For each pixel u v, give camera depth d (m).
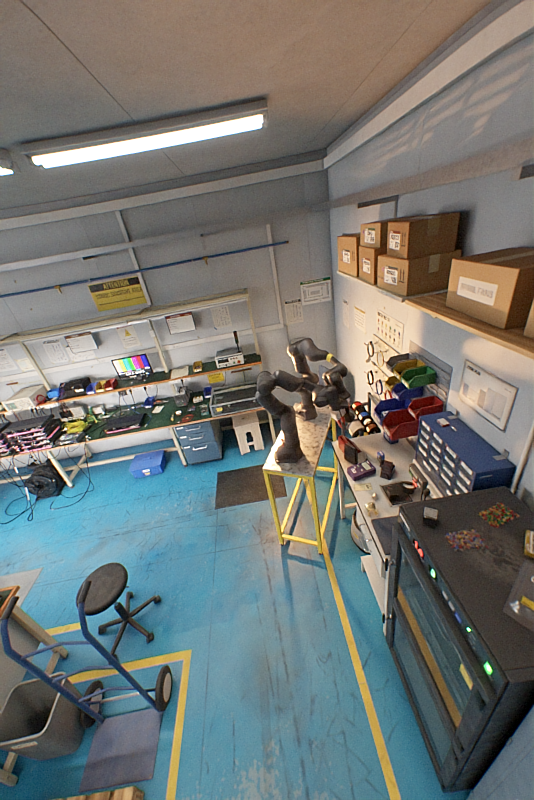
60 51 0.897
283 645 2.073
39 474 3.671
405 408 2.102
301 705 1.818
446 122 1.373
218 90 1.305
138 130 1.502
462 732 1.100
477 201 1.272
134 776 1.703
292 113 1.766
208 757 1.715
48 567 2.917
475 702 0.959
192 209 3.083
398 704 1.763
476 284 1.037
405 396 1.975
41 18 0.761
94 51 0.923
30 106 1.168
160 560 2.774
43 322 3.497
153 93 1.227
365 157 2.179
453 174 1.052
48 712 1.953
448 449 1.500
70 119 1.324
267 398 2.029
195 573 2.612
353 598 2.247
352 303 3.025
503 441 1.371
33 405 3.550
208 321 3.659
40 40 0.838
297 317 3.728
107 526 3.222
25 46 0.850
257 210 3.137
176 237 2.985
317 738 1.704
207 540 2.874
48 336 3.579
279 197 3.098
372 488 1.966
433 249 1.369
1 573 2.958
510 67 1.057
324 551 2.591
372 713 1.748
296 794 1.564
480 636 0.907
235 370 4.006
